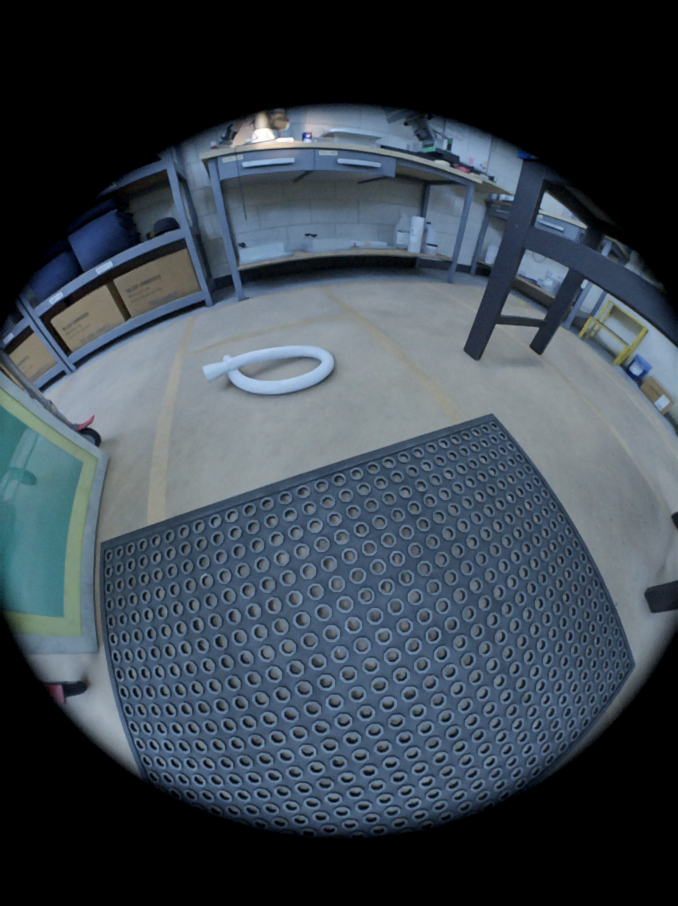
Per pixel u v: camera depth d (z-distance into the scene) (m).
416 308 1.050
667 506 0.428
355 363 0.732
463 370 0.737
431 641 0.323
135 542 0.402
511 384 0.715
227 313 1.049
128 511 0.447
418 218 1.035
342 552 0.410
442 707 0.260
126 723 0.187
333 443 0.553
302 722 0.252
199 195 0.742
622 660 0.220
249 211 0.979
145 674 0.264
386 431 0.574
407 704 0.268
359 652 0.318
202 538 0.415
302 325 0.900
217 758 0.193
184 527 0.429
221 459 0.528
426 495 0.470
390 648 0.321
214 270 1.254
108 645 0.270
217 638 0.324
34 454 0.267
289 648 0.327
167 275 0.884
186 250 0.822
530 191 0.243
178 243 0.960
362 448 0.545
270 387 0.617
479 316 0.664
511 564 0.390
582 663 0.250
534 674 0.269
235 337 0.866
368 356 0.757
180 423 0.597
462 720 0.241
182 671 0.279
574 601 0.329
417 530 0.435
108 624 0.295
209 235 1.016
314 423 0.586
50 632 0.179
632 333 0.928
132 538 0.402
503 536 0.418
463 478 0.496
